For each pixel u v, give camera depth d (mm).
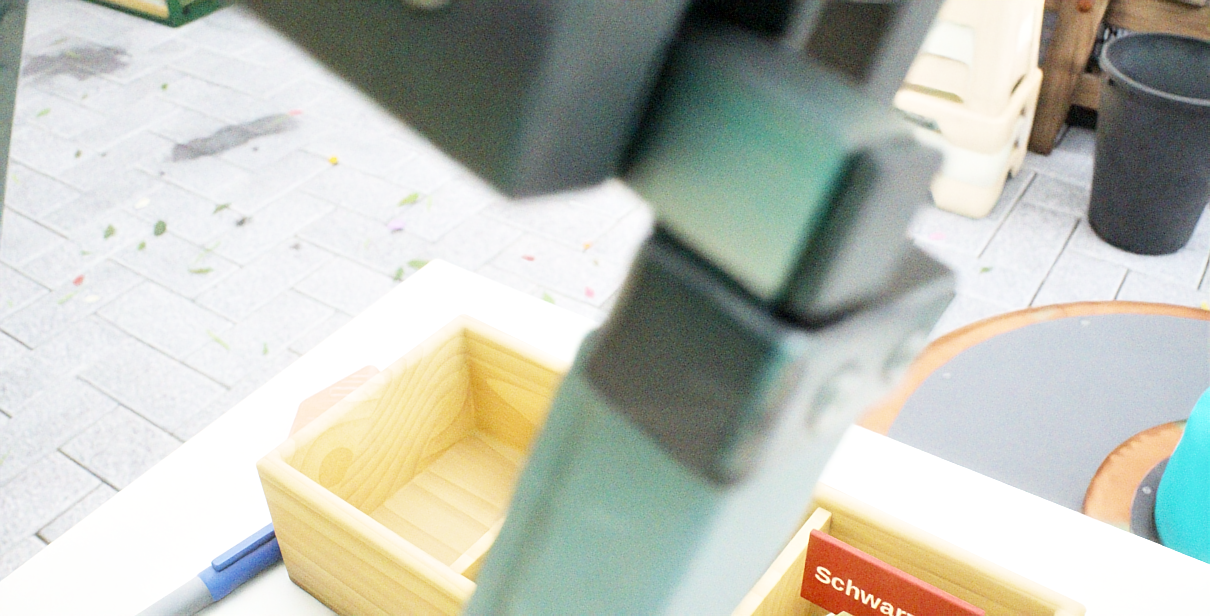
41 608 322
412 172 2042
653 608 72
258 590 329
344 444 323
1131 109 1658
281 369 1601
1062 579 327
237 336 1664
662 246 63
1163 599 320
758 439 62
